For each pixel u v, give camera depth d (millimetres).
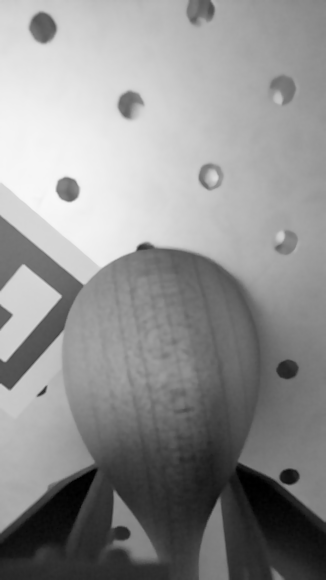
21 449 118
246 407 88
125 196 98
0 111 93
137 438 84
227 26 88
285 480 121
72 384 90
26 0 87
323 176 96
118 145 95
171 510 90
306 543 85
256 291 104
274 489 91
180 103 92
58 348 109
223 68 90
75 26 88
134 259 94
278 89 101
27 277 104
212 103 92
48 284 104
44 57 90
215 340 85
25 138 95
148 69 90
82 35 89
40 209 99
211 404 84
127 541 126
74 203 99
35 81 91
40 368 110
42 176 97
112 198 98
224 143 94
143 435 83
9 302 106
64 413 114
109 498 102
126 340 84
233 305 90
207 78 91
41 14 89
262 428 114
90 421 88
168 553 97
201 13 95
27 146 95
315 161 95
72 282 104
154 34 88
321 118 92
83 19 88
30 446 117
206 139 94
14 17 88
